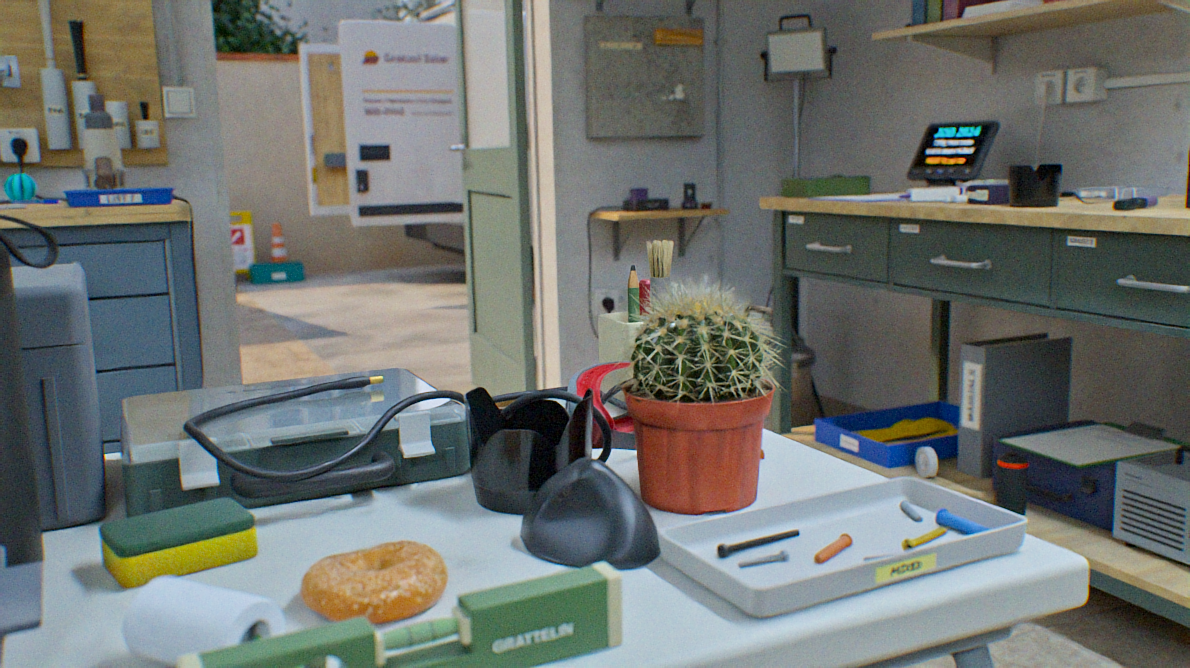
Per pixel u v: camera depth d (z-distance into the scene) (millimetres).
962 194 2479
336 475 818
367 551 682
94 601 673
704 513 804
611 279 3541
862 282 2577
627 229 3540
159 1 2853
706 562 654
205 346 3026
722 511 807
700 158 3619
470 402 851
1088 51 2716
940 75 3187
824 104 3699
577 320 3509
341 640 517
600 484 720
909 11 3282
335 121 8342
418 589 631
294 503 851
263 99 8859
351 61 6825
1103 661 2052
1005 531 703
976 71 3058
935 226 2335
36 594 571
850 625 625
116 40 2808
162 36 2868
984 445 2518
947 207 2251
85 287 884
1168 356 2589
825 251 2698
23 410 697
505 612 556
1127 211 1956
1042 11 2432
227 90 8732
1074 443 2334
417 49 6993
